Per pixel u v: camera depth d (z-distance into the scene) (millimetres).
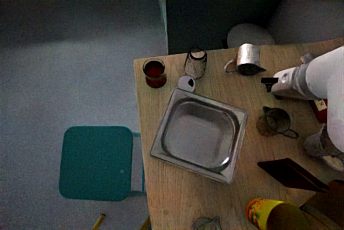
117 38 1432
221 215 431
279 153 477
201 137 481
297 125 501
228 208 436
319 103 479
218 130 486
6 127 1206
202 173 362
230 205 438
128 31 1454
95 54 1386
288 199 444
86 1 1543
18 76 1315
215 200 440
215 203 438
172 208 432
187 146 474
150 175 452
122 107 1274
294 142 487
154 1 1556
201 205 436
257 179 457
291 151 480
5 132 1196
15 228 1054
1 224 1062
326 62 249
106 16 1496
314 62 283
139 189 1130
